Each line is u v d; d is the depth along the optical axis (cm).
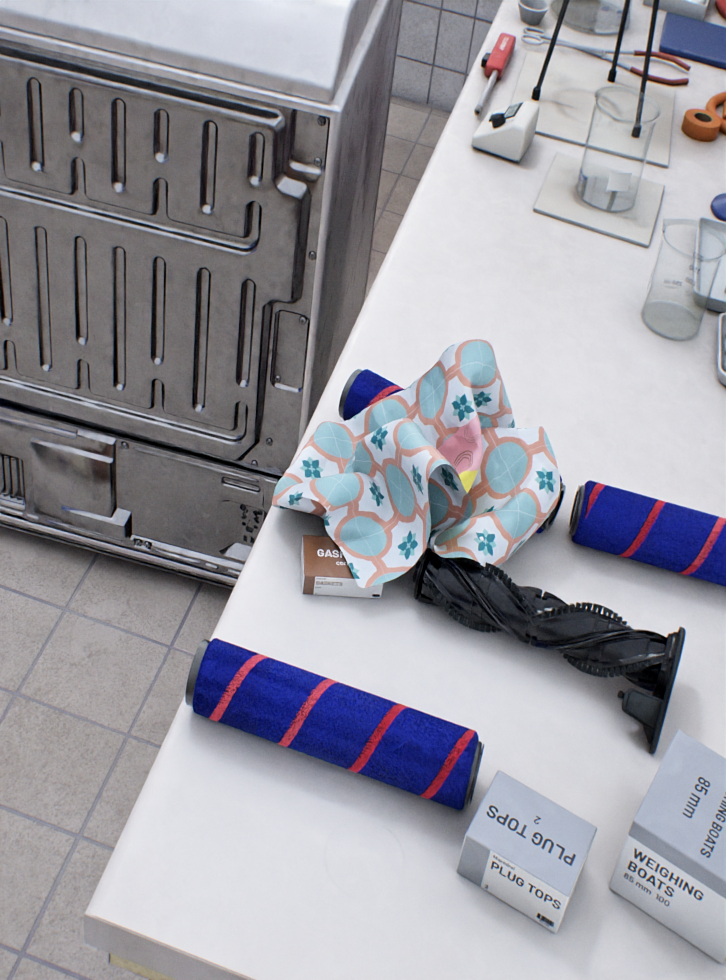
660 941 87.2
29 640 217.7
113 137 183.5
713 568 110.0
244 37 172.2
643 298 144.5
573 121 172.8
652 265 149.9
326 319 199.9
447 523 106.0
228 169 181.9
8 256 199.7
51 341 206.5
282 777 92.7
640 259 150.5
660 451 125.2
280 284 190.8
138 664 217.0
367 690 99.4
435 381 112.9
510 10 198.4
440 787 89.9
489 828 86.8
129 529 226.0
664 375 134.4
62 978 176.5
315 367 197.7
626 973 85.1
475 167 161.2
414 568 109.5
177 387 206.0
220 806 90.3
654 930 87.7
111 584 229.0
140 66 175.1
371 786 93.1
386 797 92.6
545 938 86.2
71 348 206.3
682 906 86.0
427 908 86.7
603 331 138.8
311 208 184.3
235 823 89.4
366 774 92.0
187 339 200.2
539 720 99.4
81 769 200.8
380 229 326.3
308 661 100.7
